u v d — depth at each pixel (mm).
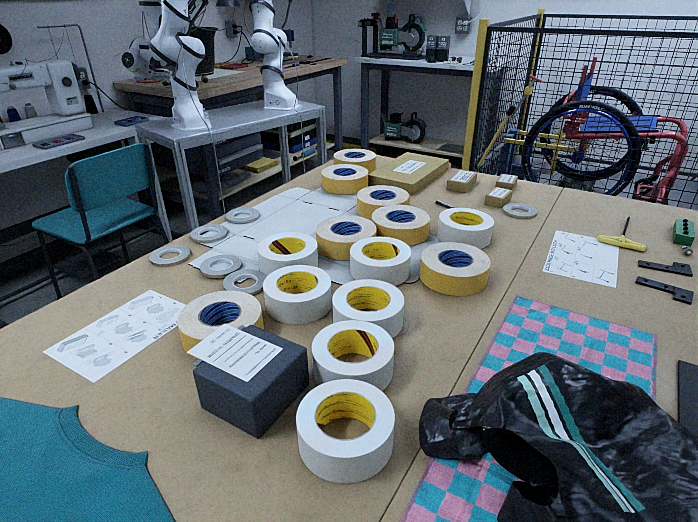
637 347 773
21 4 2317
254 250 1065
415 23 3460
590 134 2504
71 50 2570
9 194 2491
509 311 862
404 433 629
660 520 520
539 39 3126
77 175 1849
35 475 573
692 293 900
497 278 961
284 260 925
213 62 2992
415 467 585
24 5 2329
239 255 1046
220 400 626
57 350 779
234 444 616
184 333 743
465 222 1135
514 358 753
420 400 679
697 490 539
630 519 507
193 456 601
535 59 3191
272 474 578
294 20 4056
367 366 670
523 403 629
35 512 534
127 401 682
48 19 2435
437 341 792
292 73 3139
